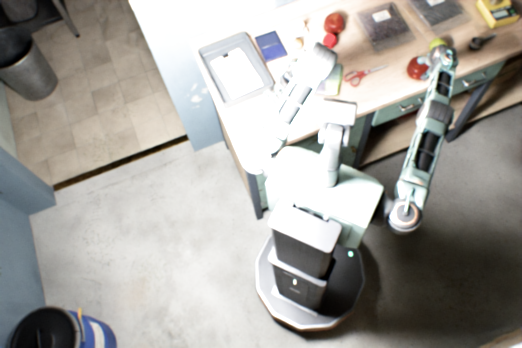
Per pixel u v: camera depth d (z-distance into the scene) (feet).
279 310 7.292
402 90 6.420
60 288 8.563
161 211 9.056
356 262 7.518
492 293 7.965
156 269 8.578
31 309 7.861
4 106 10.180
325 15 7.081
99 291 8.485
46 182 9.513
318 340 7.856
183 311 8.224
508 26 6.741
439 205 8.690
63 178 9.523
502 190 8.721
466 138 9.226
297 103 4.637
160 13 6.122
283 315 7.256
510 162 8.944
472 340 7.679
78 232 9.001
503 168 8.903
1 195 8.276
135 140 9.776
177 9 6.173
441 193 8.785
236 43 6.965
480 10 6.849
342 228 4.540
